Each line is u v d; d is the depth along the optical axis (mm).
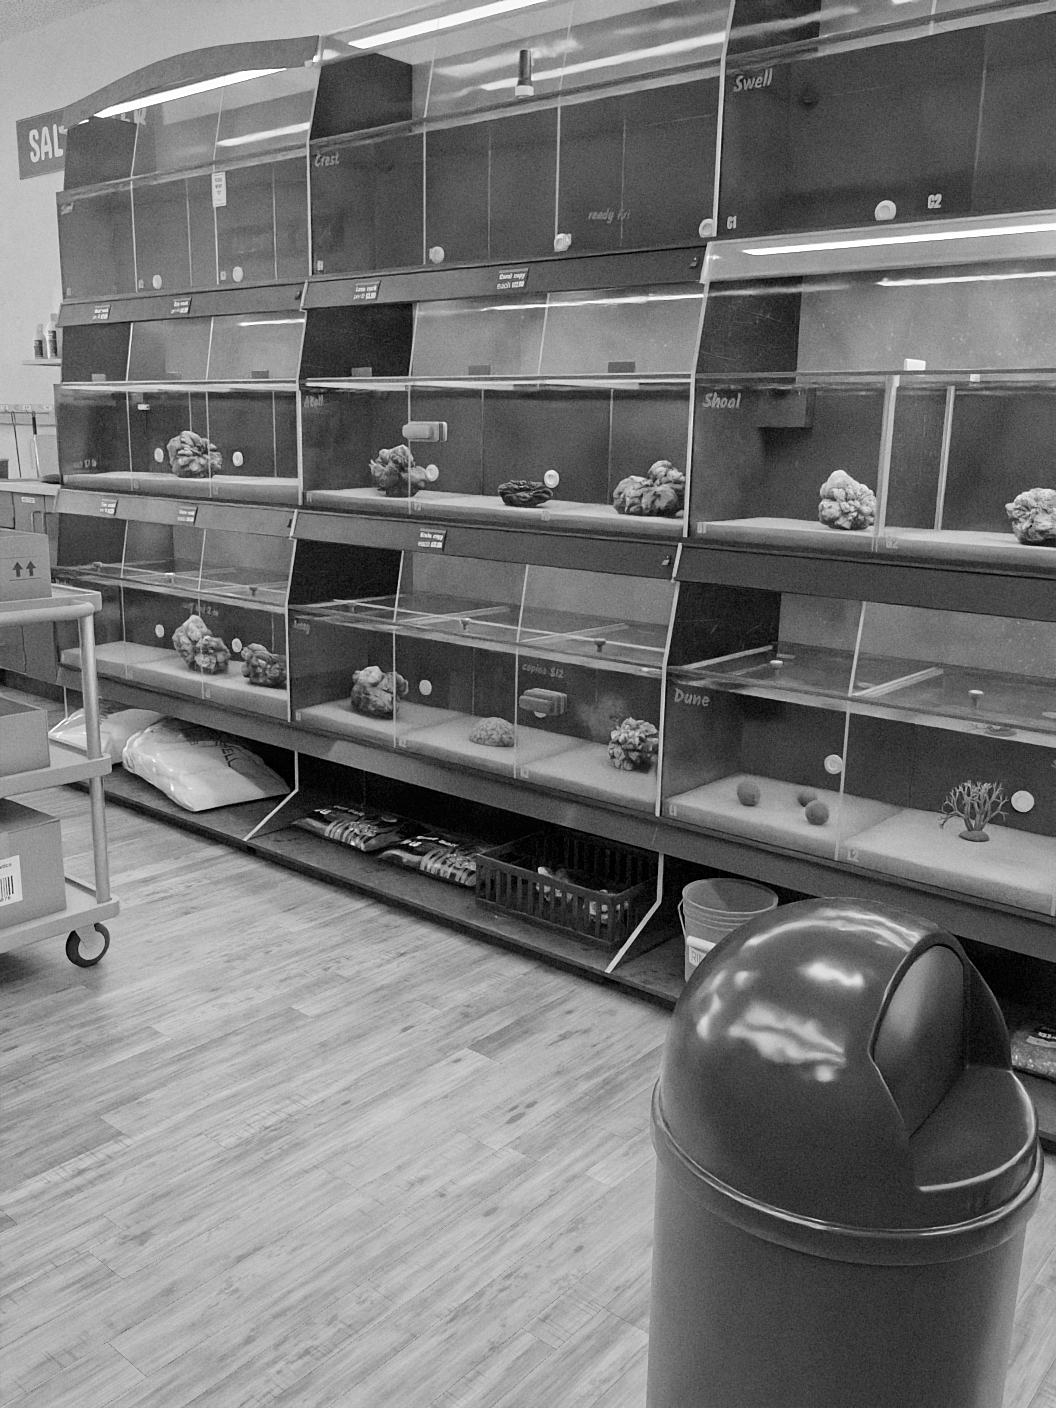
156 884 3105
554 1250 1749
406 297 2936
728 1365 965
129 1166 1926
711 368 2474
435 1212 1828
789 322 2682
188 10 4474
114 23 4768
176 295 3541
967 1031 1070
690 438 2462
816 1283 909
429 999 2510
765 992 944
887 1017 919
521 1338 1578
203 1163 1937
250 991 2529
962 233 2155
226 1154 1963
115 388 4123
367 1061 2260
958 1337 926
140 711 4225
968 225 2128
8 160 5415
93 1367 1515
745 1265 937
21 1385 1484
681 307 2903
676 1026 1016
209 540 4254
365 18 3926
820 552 2319
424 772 3049
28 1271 1683
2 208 5512
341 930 2845
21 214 5418
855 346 2644
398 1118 2075
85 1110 2080
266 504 3361
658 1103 1050
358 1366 1525
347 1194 1867
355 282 3060
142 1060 2247
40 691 5184
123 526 4229
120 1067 2221
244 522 3406
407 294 2936
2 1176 1893
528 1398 1480
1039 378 2412
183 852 3341
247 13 4276
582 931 2738
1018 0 1992
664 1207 1024
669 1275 1020
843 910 1001
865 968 932
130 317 3676
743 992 957
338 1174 1916
